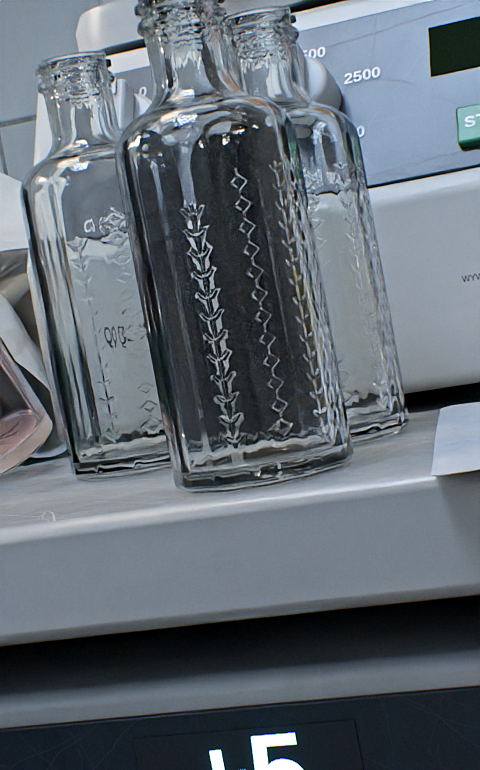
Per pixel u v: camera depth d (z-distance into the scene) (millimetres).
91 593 540
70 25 1176
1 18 1192
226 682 557
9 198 891
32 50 1187
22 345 782
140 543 532
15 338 782
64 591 543
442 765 533
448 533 500
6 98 1197
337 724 542
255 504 520
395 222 684
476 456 506
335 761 544
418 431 620
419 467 518
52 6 1178
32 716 579
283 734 549
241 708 553
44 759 578
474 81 690
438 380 686
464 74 694
